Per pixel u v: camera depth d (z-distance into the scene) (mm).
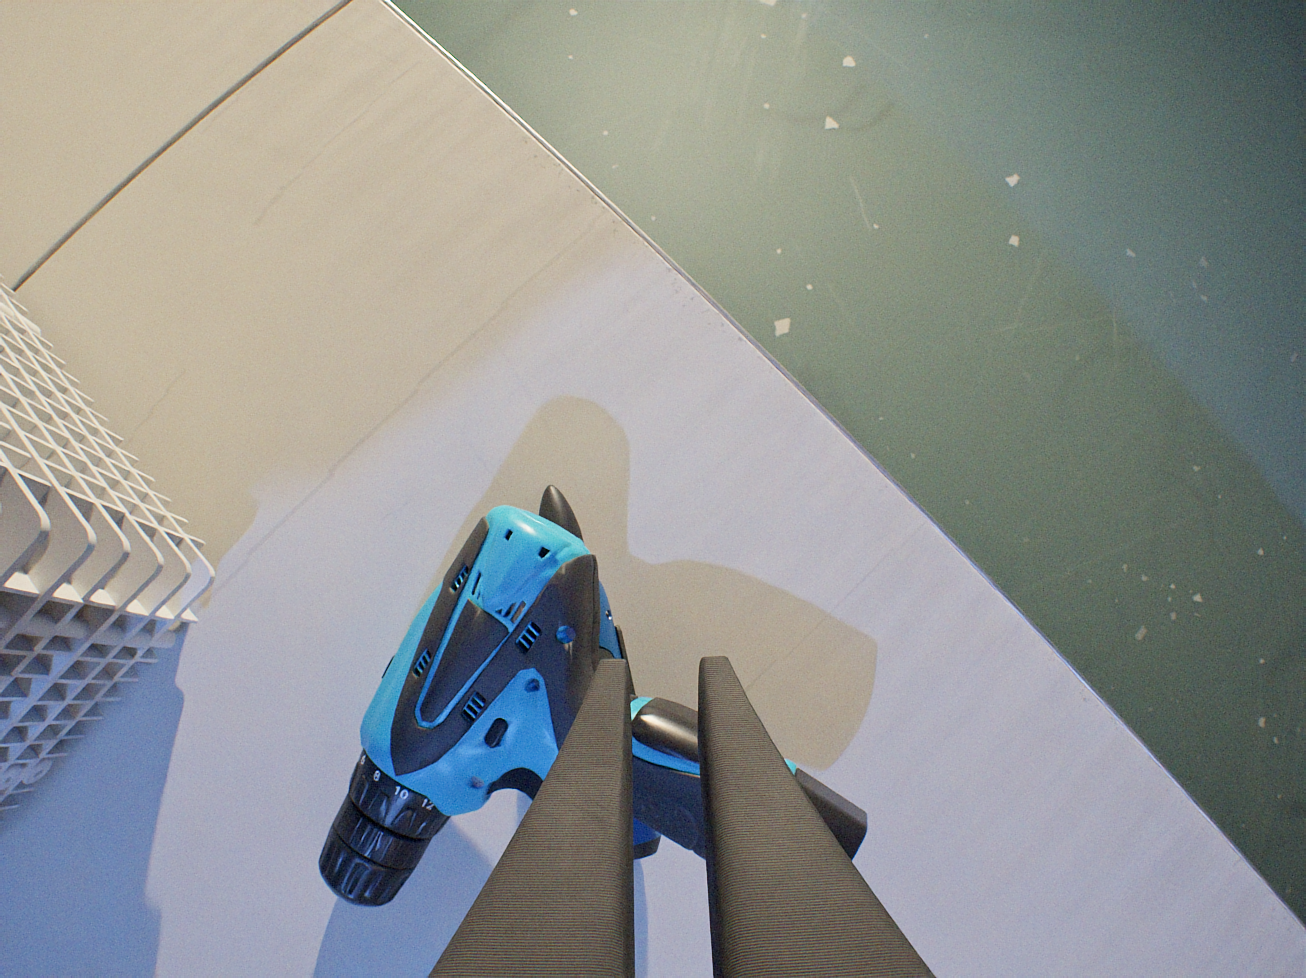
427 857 480
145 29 548
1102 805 501
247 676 490
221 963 464
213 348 517
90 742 479
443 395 519
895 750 501
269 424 512
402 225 533
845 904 108
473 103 548
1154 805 502
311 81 546
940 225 1328
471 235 534
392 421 515
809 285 1303
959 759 501
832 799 420
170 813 475
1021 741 504
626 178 1315
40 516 301
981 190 1341
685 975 477
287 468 508
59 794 473
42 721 409
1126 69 1395
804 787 414
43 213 525
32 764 439
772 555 514
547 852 115
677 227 1307
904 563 517
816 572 514
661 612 506
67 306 516
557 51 1344
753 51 1359
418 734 427
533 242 535
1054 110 1372
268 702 488
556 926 106
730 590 510
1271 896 495
